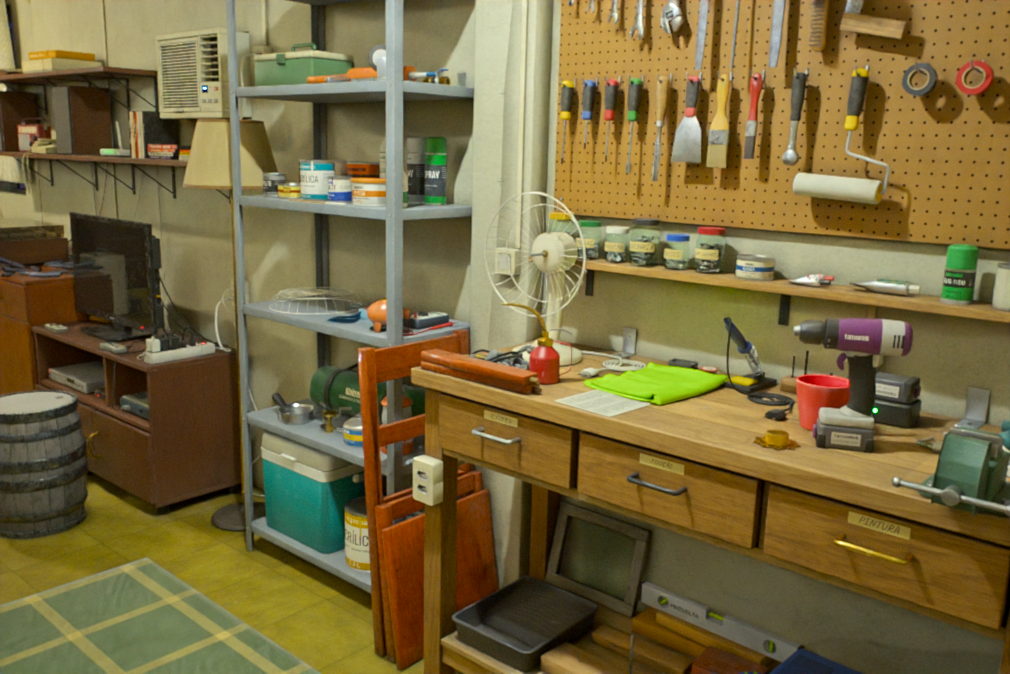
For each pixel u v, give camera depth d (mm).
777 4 1927
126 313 3661
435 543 2244
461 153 2687
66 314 4019
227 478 3576
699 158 2095
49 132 4335
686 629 2246
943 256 1835
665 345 2308
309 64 2677
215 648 2517
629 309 2366
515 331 2545
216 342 3653
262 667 2431
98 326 3857
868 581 1496
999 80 1705
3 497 3140
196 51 3339
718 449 1637
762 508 1632
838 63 1899
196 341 3685
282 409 2995
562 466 1906
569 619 2315
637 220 2183
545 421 1932
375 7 2845
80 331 3823
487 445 2047
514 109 2433
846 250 1965
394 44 2304
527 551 2690
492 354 2155
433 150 2587
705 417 1817
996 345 1793
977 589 1382
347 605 2779
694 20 2103
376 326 2560
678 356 2287
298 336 3375
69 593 2803
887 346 1579
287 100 2959
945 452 1339
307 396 3392
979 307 1717
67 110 3909
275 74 2790
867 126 1877
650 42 2188
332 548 2905
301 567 3022
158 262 3510
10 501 3142
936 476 1338
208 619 2670
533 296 2518
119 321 3717
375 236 3001
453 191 2732
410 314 2869
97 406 3591
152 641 2545
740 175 2081
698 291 2222
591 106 2280
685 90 2144
